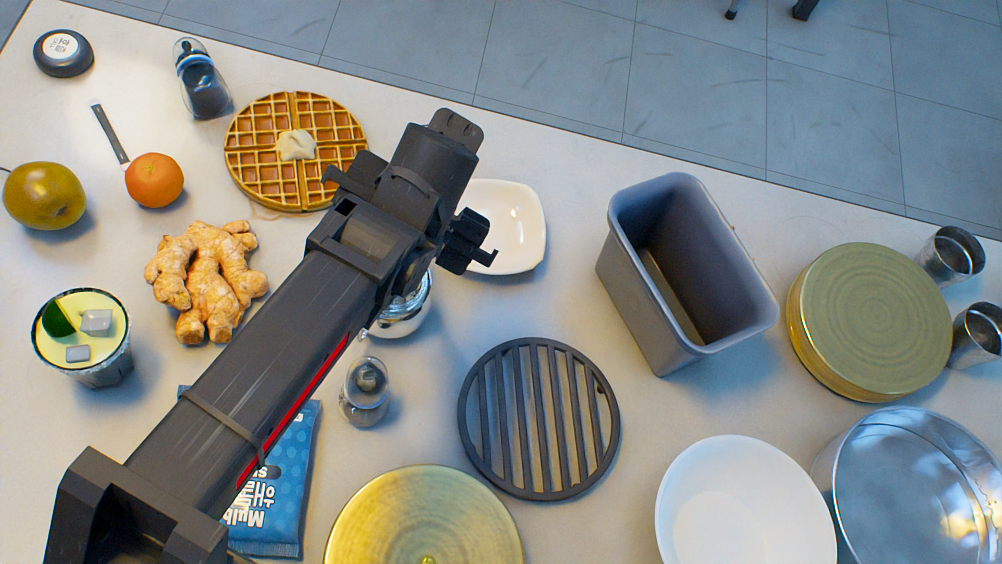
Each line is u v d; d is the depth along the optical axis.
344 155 1.047
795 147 2.246
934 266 1.081
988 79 2.521
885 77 2.439
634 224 1.002
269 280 0.964
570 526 0.900
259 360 0.484
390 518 0.827
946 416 0.972
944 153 2.343
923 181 2.279
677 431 0.975
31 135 0.990
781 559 0.902
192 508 0.417
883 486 0.978
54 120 1.005
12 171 0.895
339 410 0.910
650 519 0.921
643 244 1.072
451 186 0.625
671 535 0.900
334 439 0.895
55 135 0.996
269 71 1.098
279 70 1.102
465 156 0.620
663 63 2.295
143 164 0.944
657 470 0.948
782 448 0.991
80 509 0.415
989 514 0.978
